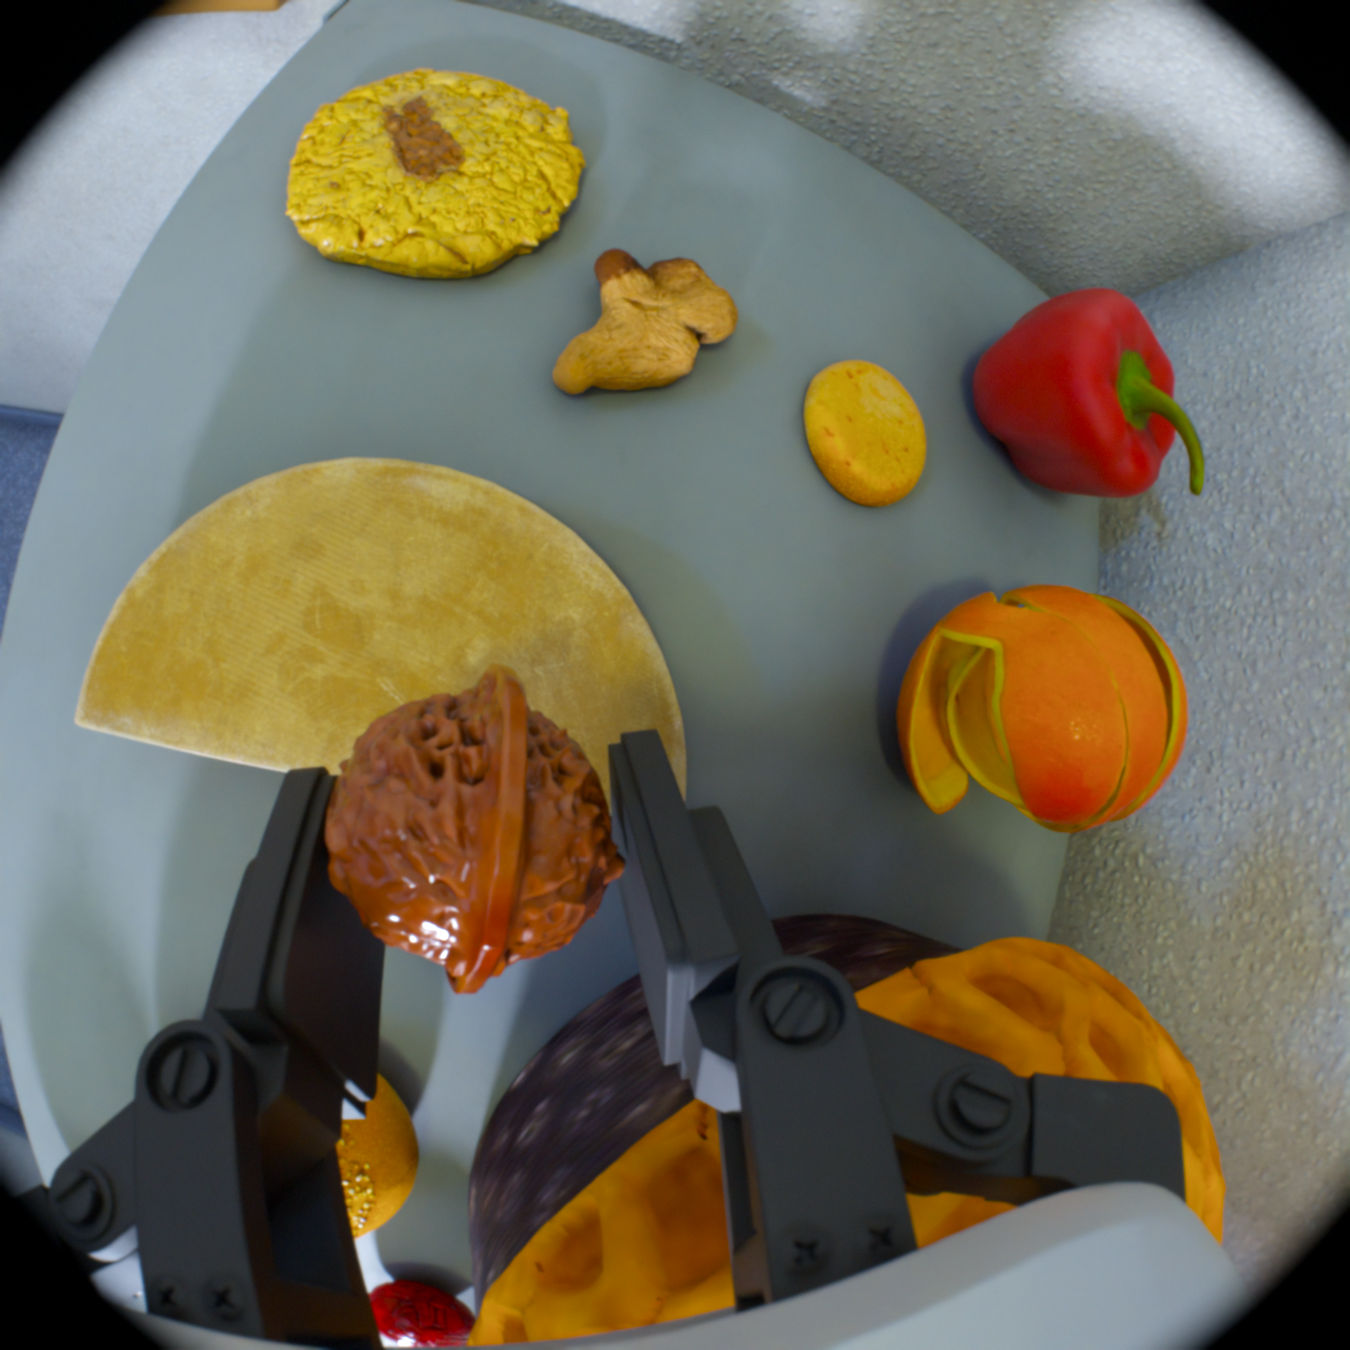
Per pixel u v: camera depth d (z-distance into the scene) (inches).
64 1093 3.59
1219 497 8.17
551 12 6.35
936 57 6.19
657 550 6.44
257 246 4.66
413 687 4.44
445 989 5.51
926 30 5.71
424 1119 5.32
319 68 4.62
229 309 4.61
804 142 7.42
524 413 5.89
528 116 5.32
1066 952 4.91
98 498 4.17
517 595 4.83
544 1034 5.89
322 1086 2.07
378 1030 2.80
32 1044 3.50
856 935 6.28
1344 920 5.00
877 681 7.55
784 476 7.06
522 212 5.44
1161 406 6.17
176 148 8.13
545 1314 2.60
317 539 4.17
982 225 9.69
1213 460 8.28
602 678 5.09
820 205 7.46
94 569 4.19
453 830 2.33
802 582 7.13
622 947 6.24
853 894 7.41
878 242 7.86
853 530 7.44
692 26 6.56
